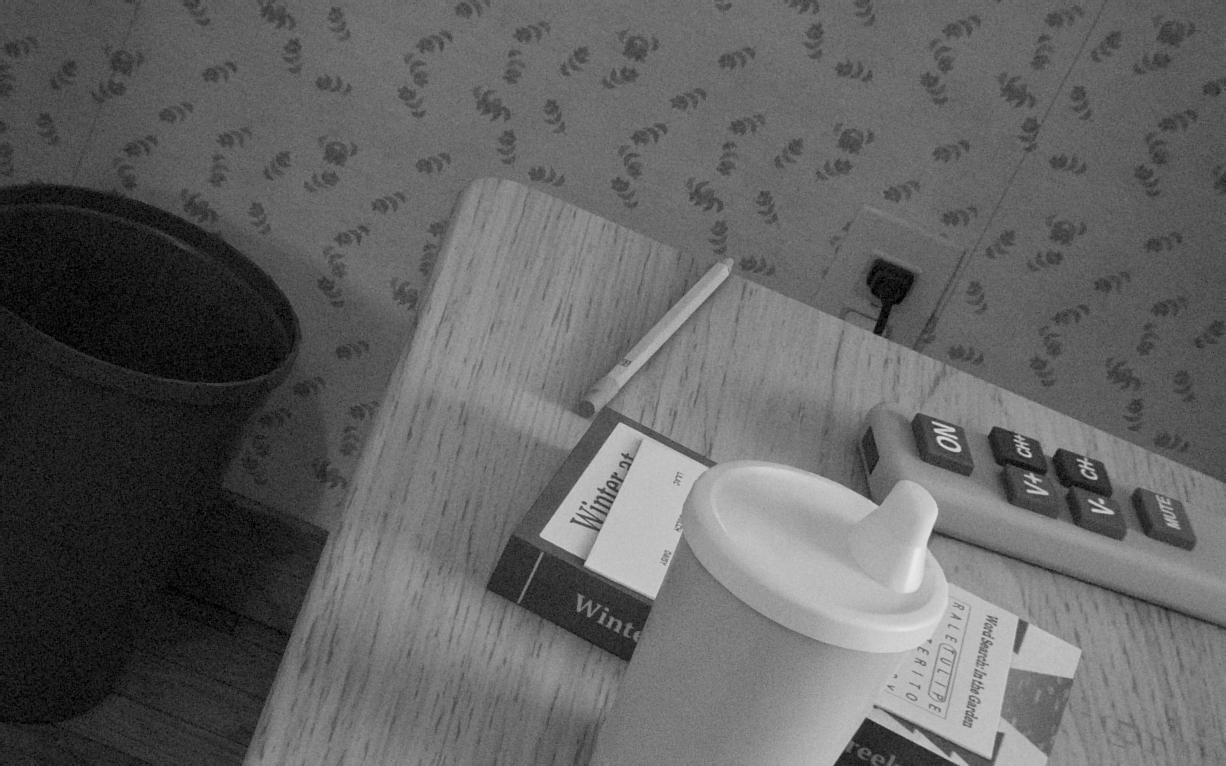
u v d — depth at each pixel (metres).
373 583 0.988
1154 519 1.186
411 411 1.086
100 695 2.028
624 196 2.032
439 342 1.135
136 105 2.038
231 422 1.906
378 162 2.039
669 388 1.175
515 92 2.008
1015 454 1.185
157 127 2.044
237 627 2.175
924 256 2.023
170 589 2.181
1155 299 2.026
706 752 0.903
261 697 2.119
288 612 2.180
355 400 2.116
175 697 2.082
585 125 2.013
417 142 2.030
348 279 2.077
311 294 2.085
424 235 2.058
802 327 1.264
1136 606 1.178
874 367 1.260
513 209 1.250
